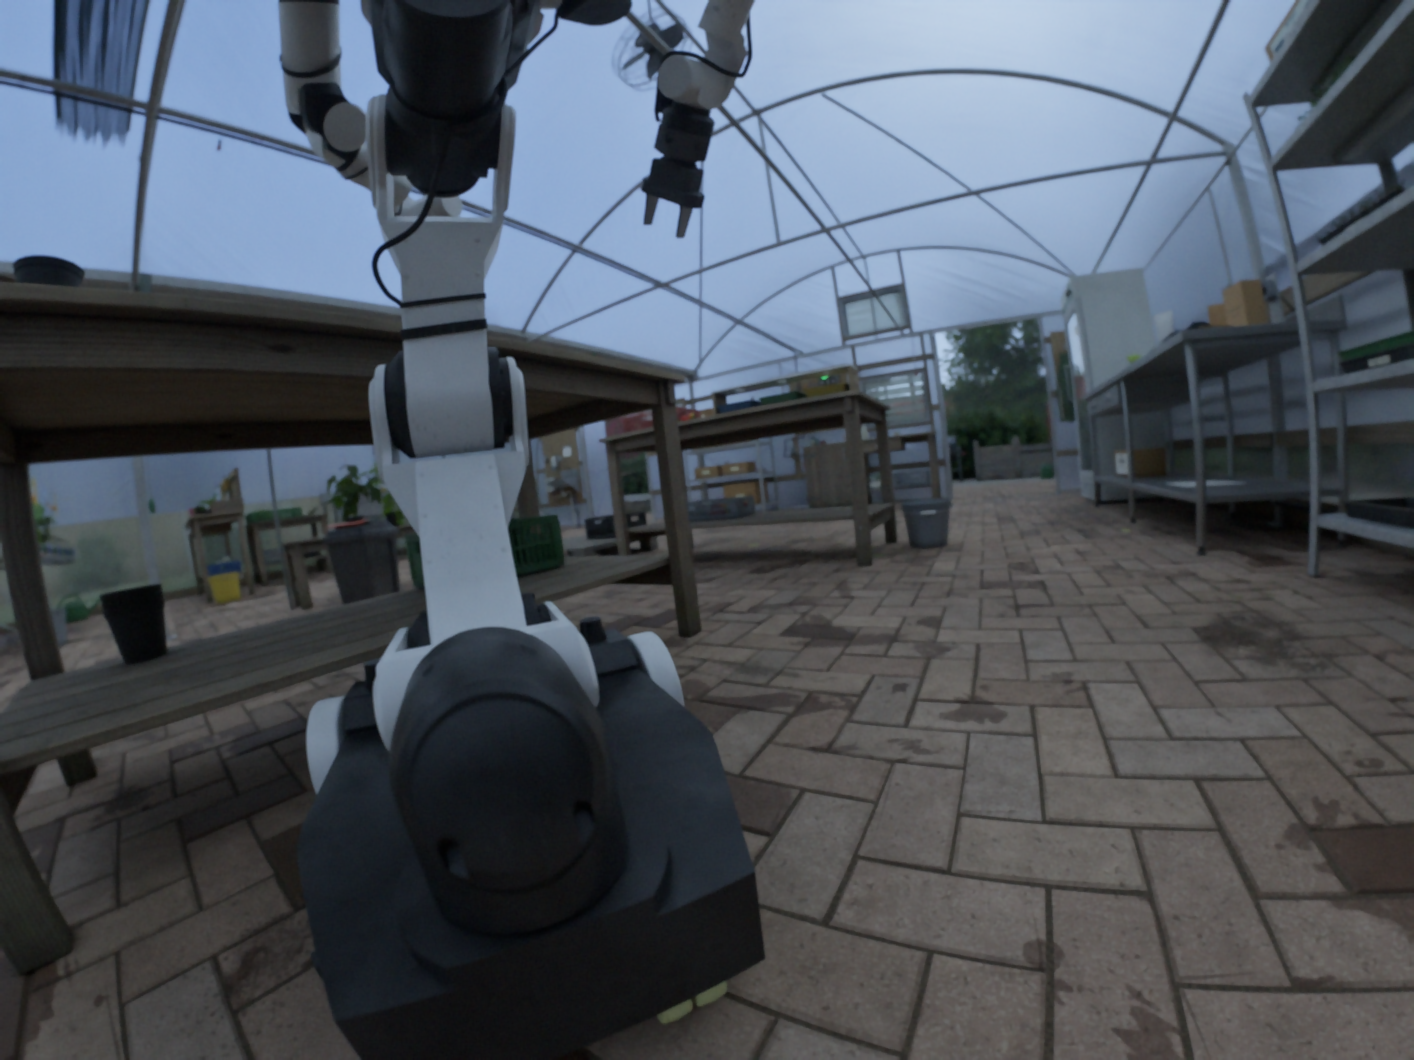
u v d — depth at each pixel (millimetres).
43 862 357
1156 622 1003
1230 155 1511
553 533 1477
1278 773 420
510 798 232
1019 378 14498
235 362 510
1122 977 272
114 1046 183
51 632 570
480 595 498
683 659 1278
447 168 461
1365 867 249
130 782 612
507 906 237
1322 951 207
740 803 643
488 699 249
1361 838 279
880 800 608
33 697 441
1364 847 268
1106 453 3358
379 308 3033
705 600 1937
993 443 10855
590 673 435
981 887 420
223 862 464
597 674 740
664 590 2211
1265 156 887
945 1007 298
